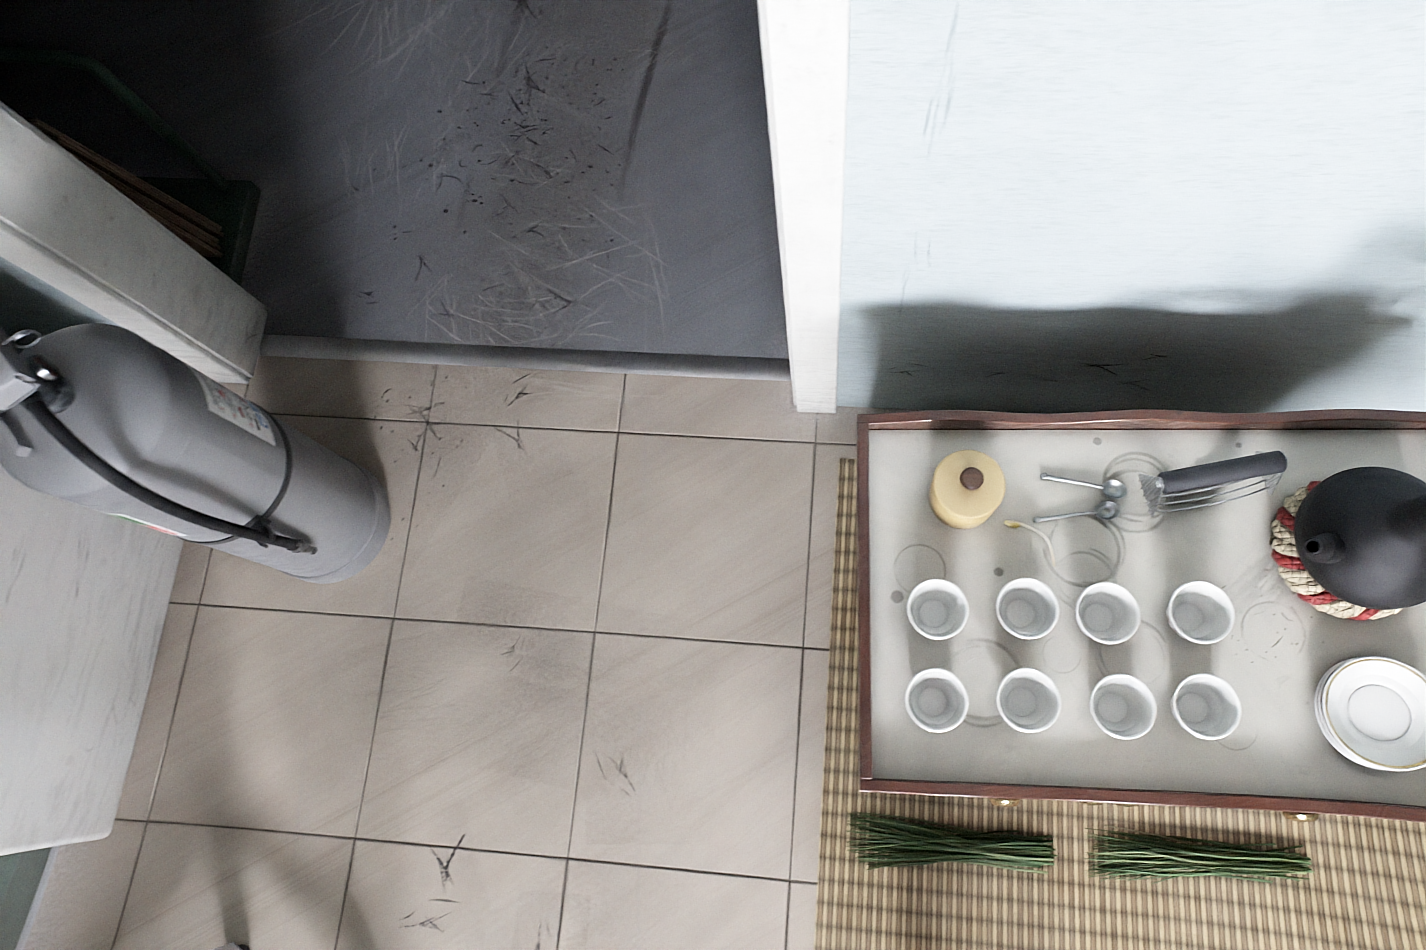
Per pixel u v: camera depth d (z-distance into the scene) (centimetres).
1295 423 114.9
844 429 168.1
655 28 192.7
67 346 114.6
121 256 147.3
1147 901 144.7
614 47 192.3
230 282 173.6
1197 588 109.8
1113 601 111.9
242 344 176.8
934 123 92.5
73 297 147.9
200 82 198.7
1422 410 150.5
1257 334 129.9
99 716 152.3
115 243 146.0
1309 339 130.1
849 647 157.8
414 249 184.6
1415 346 130.0
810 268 118.8
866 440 118.0
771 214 179.9
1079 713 110.5
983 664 112.8
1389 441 115.4
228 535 136.2
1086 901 145.4
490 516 169.6
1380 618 110.4
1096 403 158.3
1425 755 104.1
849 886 148.7
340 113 194.0
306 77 196.9
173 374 116.9
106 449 111.3
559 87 191.1
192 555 172.6
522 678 161.8
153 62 200.9
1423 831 144.3
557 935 151.2
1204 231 106.9
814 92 87.3
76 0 206.0
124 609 155.8
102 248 143.7
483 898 153.5
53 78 201.6
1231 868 143.3
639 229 181.6
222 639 168.2
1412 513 96.2
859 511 115.8
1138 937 143.6
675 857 152.5
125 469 112.3
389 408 176.6
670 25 192.5
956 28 80.5
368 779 159.8
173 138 172.5
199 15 203.0
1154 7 76.9
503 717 160.4
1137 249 111.5
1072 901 145.6
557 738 158.8
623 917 150.9
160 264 155.3
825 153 95.9
